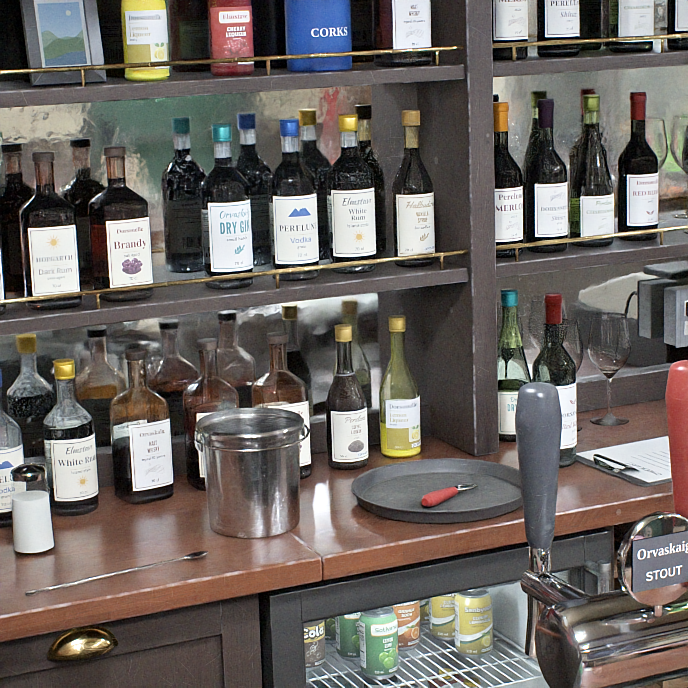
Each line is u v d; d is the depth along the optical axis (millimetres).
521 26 2970
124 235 2730
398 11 2858
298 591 2544
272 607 2530
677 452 1464
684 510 1475
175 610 2477
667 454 2983
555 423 1390
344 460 2964
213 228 2810
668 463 2928
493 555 2680
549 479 1400
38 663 2402
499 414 3107
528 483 1403
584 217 3123
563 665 1275
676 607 1296
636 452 3002
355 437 2958
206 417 2700
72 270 2701
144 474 2803
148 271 2765
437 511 2643
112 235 2723
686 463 1463
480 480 2868
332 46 2815
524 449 1397
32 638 2391
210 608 2500
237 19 2757
